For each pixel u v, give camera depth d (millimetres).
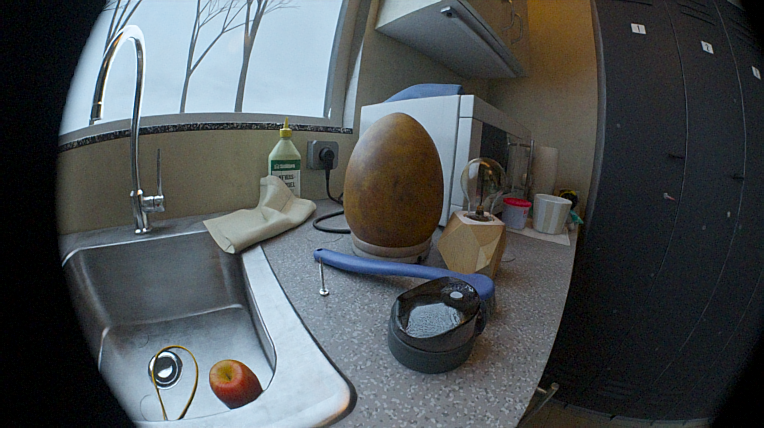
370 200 258
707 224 274
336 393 102
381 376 127
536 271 300
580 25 800
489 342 168
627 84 431
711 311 203
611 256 519
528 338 169
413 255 299
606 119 500
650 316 398
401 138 263
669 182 379
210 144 338
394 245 280
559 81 961
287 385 96
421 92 478
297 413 78
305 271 249
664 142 378
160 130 226
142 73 119
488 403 106
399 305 164
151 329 131
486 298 194
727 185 207
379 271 240
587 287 570
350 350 147
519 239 429
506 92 1173
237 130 384
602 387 466
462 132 390
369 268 244
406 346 137
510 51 652
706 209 278
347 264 255
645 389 323
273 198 383
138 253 152
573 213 608
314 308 188
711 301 215
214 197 365
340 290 226
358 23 595
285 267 247
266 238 301
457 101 389
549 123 1039
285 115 526
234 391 120
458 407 104
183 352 149
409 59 740
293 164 428
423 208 272
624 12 357
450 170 415
